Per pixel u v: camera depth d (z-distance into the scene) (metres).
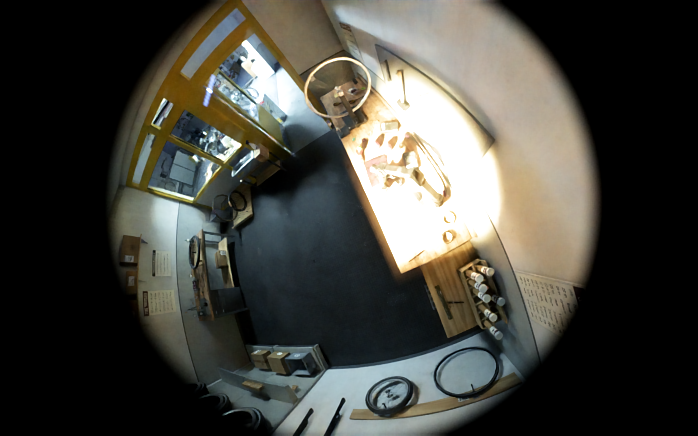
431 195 0.978
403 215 1.201
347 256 2.190
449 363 1.067
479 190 0.703
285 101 3.840
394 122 1.397
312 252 2.386
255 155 2.349
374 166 1.103
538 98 0.201
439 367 1.080
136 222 1.468
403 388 0.986
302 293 2.272
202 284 2.061
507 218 0.534
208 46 1.569
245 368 1.856
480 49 0.266
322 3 0.964
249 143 2.228
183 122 5.194
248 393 1.149
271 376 1.603
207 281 2.088
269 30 1.058
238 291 2.613
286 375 1.623
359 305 1.954
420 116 0.934
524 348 0.488
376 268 2.018
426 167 1.229
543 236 0.337
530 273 0.429
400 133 1.382
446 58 0.413
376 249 2.083
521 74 0.207
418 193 1.205
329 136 2.848
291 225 2.643
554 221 0.279
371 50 0.943
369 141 1.470
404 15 0.408
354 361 1.721
